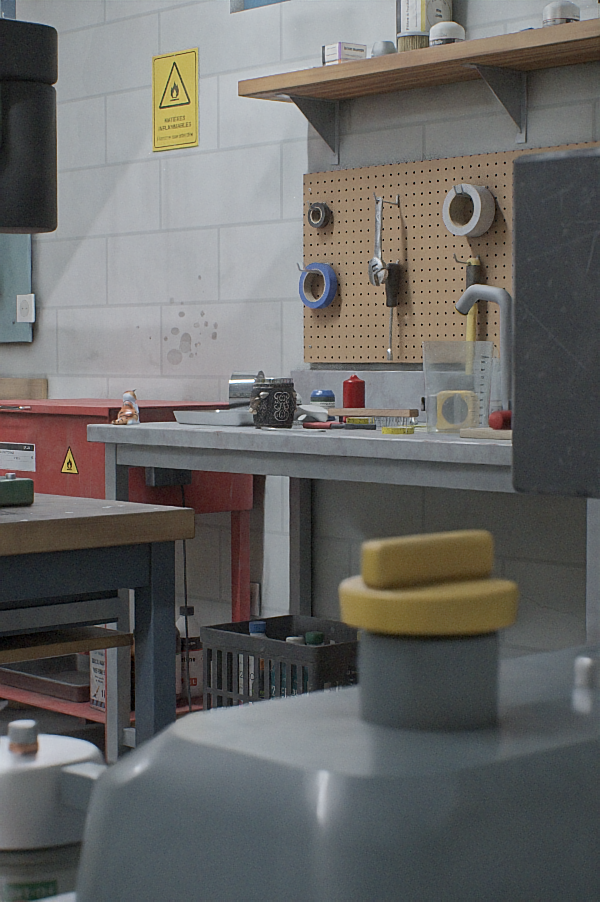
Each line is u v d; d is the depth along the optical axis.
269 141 4.596
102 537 2.230
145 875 0.494
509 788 0.474
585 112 3.845
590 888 0.480
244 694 4.018
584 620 3.899
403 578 0.520
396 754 0.487
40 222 2.439
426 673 0.515
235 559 4.627
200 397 4.841
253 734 0.513
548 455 0.989
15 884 0.693
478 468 3.285
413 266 4.207
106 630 2.381
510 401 3.332
